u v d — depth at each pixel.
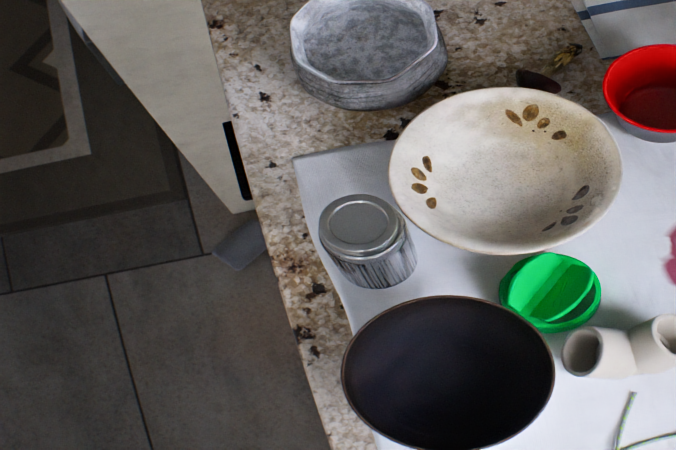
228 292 1.788
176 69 1.317
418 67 0.859
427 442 0.750
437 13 0.946
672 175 0.883
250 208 1.835
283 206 0.875
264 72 0.925
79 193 1.853
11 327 1.763
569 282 0.818
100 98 1.927
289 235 0.866
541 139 0.872
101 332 1.760
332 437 0.800
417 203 0.826
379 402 0.771
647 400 0.809
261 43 0.936
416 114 0.907
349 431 0.802
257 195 0.880
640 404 0.808
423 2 0.862
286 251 0.860
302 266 0.855
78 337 1.756
